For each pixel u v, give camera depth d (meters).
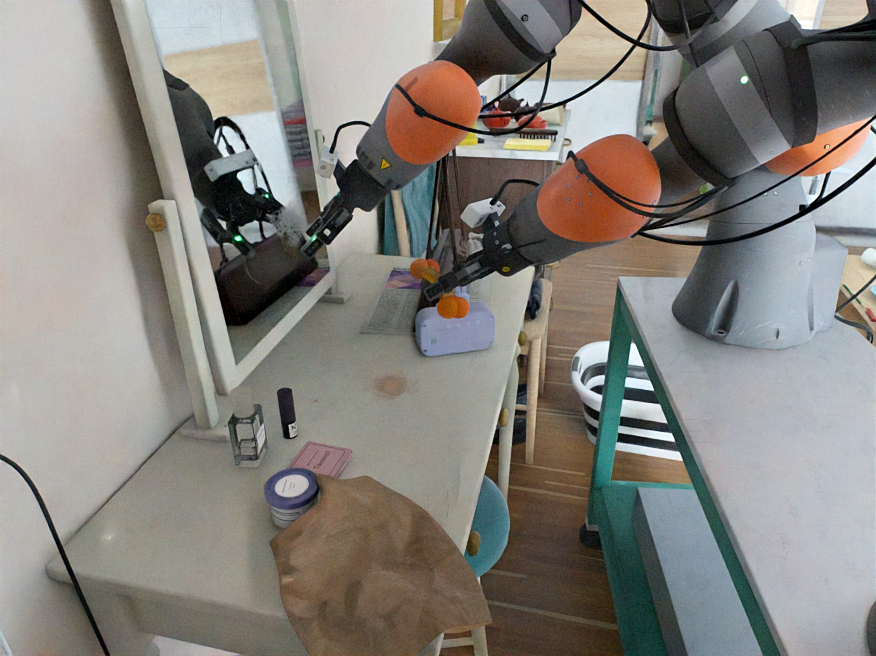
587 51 3.590
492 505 1.213
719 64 0.710
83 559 0.720
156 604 0.753
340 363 1.097
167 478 0.840
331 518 0.703
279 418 0.956
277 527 0.757
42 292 0.687
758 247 1.049
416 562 0.707
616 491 1.577
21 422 0.677
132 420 0.852
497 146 2.167
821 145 0.922
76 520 0.770
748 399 0.956
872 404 0.941
